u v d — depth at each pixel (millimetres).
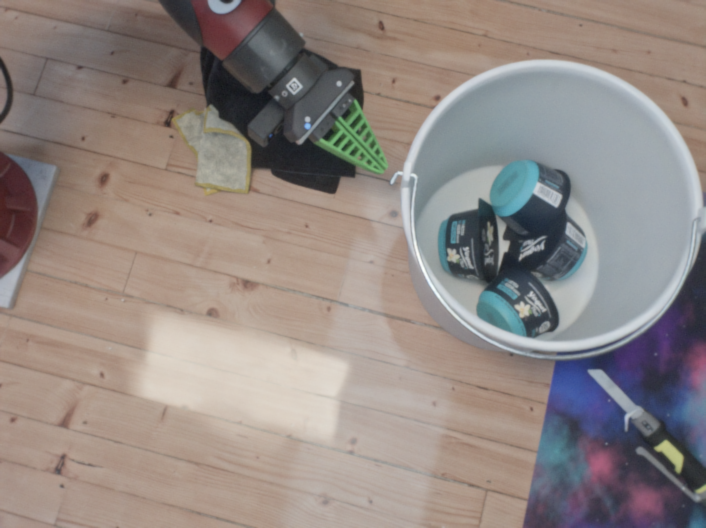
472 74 1155
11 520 1035
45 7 1184
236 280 1097
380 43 1166
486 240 1029
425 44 1165
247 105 1112
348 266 1099
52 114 1149
